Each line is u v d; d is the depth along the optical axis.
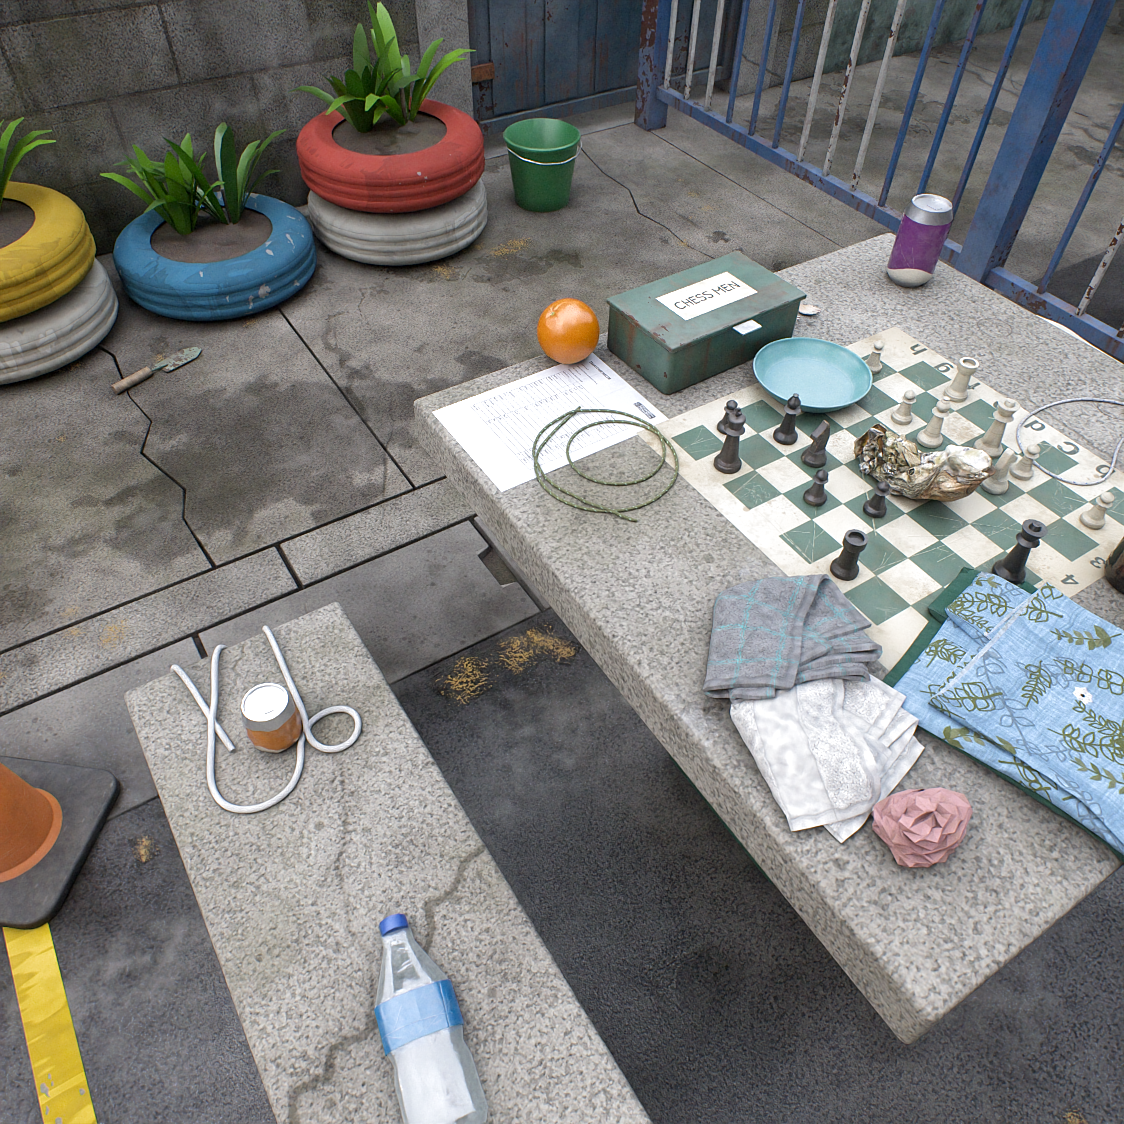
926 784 0.745
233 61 2.561
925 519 0.958
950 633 0.837
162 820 1.475
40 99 2.370
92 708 1.619
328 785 1.052
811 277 1.295
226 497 1.998
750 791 0.738
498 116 3.187
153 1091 1.210
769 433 1.052
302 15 2.582
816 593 0.848
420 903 0.960
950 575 0.904
